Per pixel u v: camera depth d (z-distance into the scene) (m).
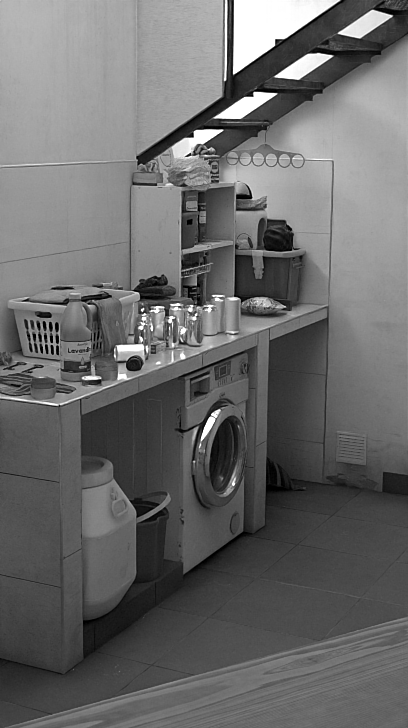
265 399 5.354
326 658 2.088
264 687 1.977
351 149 5.785
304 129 5.879
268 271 5.817
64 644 3.967
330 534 5.391
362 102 5.720
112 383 4.124
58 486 3.857
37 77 4.637
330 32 4.946
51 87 4.731
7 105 4.478
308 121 5.863
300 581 4.830
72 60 4.848
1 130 4.460
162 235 5.329
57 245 4.872
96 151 5.085
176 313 5.082
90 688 3.890
